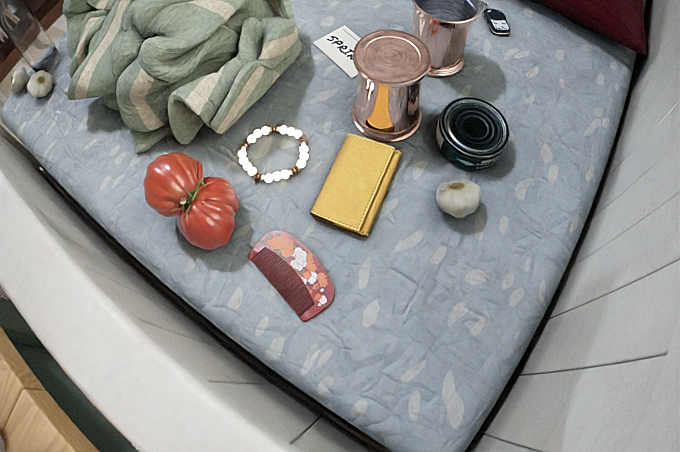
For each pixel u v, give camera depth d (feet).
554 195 1.531
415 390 1.337
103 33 1.450
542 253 1.463
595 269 1.306
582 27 1.832
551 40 1.789
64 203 1.967
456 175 1.562
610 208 1.457
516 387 1.411
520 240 1.480
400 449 1.303
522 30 1.805
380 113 1.465
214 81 1.379
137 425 0.609
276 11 1.668
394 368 1.361
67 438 0.609
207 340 1.633
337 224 1.486
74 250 1.131
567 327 1.278
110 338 0.654
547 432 0.951
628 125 1.688
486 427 1.433
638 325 0.813
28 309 0.670
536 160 1.578
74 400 1.002
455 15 1.595
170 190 1.271
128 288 1.345
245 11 1.486
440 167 1.573
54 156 1.663
